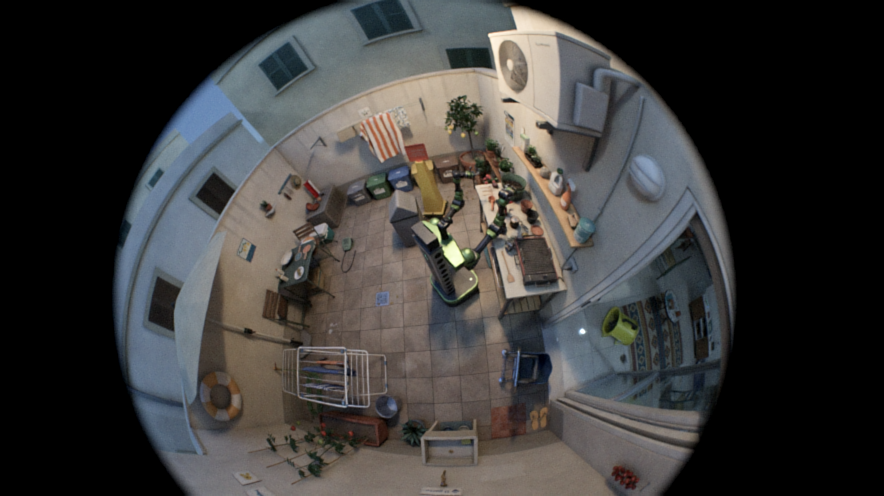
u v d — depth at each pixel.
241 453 0.765
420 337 2.390
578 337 1.867
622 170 0.404
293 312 2.765
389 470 1.229
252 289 2.003
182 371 0.659
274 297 2.346
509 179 1.653
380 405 2.067
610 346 1.676
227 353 1.455
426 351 2.314
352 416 2.082
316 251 2.776
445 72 1.356
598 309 1.875
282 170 2.397
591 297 0.993
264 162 1.940
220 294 1.472
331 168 2.935
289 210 2.724
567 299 1.352
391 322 2.551
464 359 2.172
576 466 0.722
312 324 2.894
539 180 1.094
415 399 2.149
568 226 0.935
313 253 2.772
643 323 1.543
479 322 2.268
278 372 2.215
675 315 1.023
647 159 0.203
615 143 0.355
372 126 1.955
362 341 2.567
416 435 1.783
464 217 2.812
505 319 2.197
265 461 0.848
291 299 2.755
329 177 3.131
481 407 1.935
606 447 0.558
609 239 0.698
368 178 3.178
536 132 1.017
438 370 2.204
